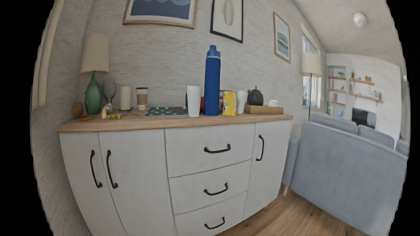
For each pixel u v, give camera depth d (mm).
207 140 557
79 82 418
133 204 408
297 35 1573
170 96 829
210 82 564
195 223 592
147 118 441
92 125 281
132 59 646
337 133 662
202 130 537
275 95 1399
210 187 604
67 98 286
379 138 317
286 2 1357
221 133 588
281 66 1400
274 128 799
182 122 476
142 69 697
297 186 995
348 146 553
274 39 1271
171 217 514
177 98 857
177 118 483
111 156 346
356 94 1755
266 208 1067
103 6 402
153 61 727
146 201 442
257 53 1168
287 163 1121
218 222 678
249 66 1137
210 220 642
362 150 423
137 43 642
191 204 562
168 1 671
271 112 828
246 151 691
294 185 1030
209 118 534
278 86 1410
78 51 337
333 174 661
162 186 476
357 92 1746
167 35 741
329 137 724
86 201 258
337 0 783
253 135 700
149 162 437
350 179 498
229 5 916
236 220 764
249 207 810
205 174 577
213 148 578
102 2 382
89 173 282
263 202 901
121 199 376
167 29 731
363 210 293
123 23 535
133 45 630
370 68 1208
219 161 607
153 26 675
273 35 1263
